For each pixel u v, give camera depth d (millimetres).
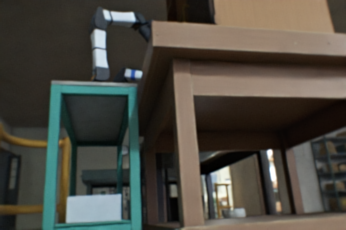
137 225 1086
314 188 6944
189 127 959
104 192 8998
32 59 5375
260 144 2021
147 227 1603
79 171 9045
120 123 1717
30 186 8657
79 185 8923
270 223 902
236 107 1562
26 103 7310
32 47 5010
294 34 1068
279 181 7143
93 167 9160
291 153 2007
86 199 1198
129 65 5808
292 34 1066
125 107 1412
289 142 2015
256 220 1237
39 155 8965
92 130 1817
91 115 1556
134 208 1102
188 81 1009
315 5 1367
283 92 1077
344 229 942
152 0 4099
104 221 1095
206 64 1051
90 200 1201
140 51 5342
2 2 3959
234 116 1708
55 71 5854
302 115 1771
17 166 7638
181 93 991
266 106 1576
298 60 1103
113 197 1224
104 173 3942
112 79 6345
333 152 6806
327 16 1360
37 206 2888
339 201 6401
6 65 5520
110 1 4066
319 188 6968
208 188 3439
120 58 5532
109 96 1242
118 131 1872
